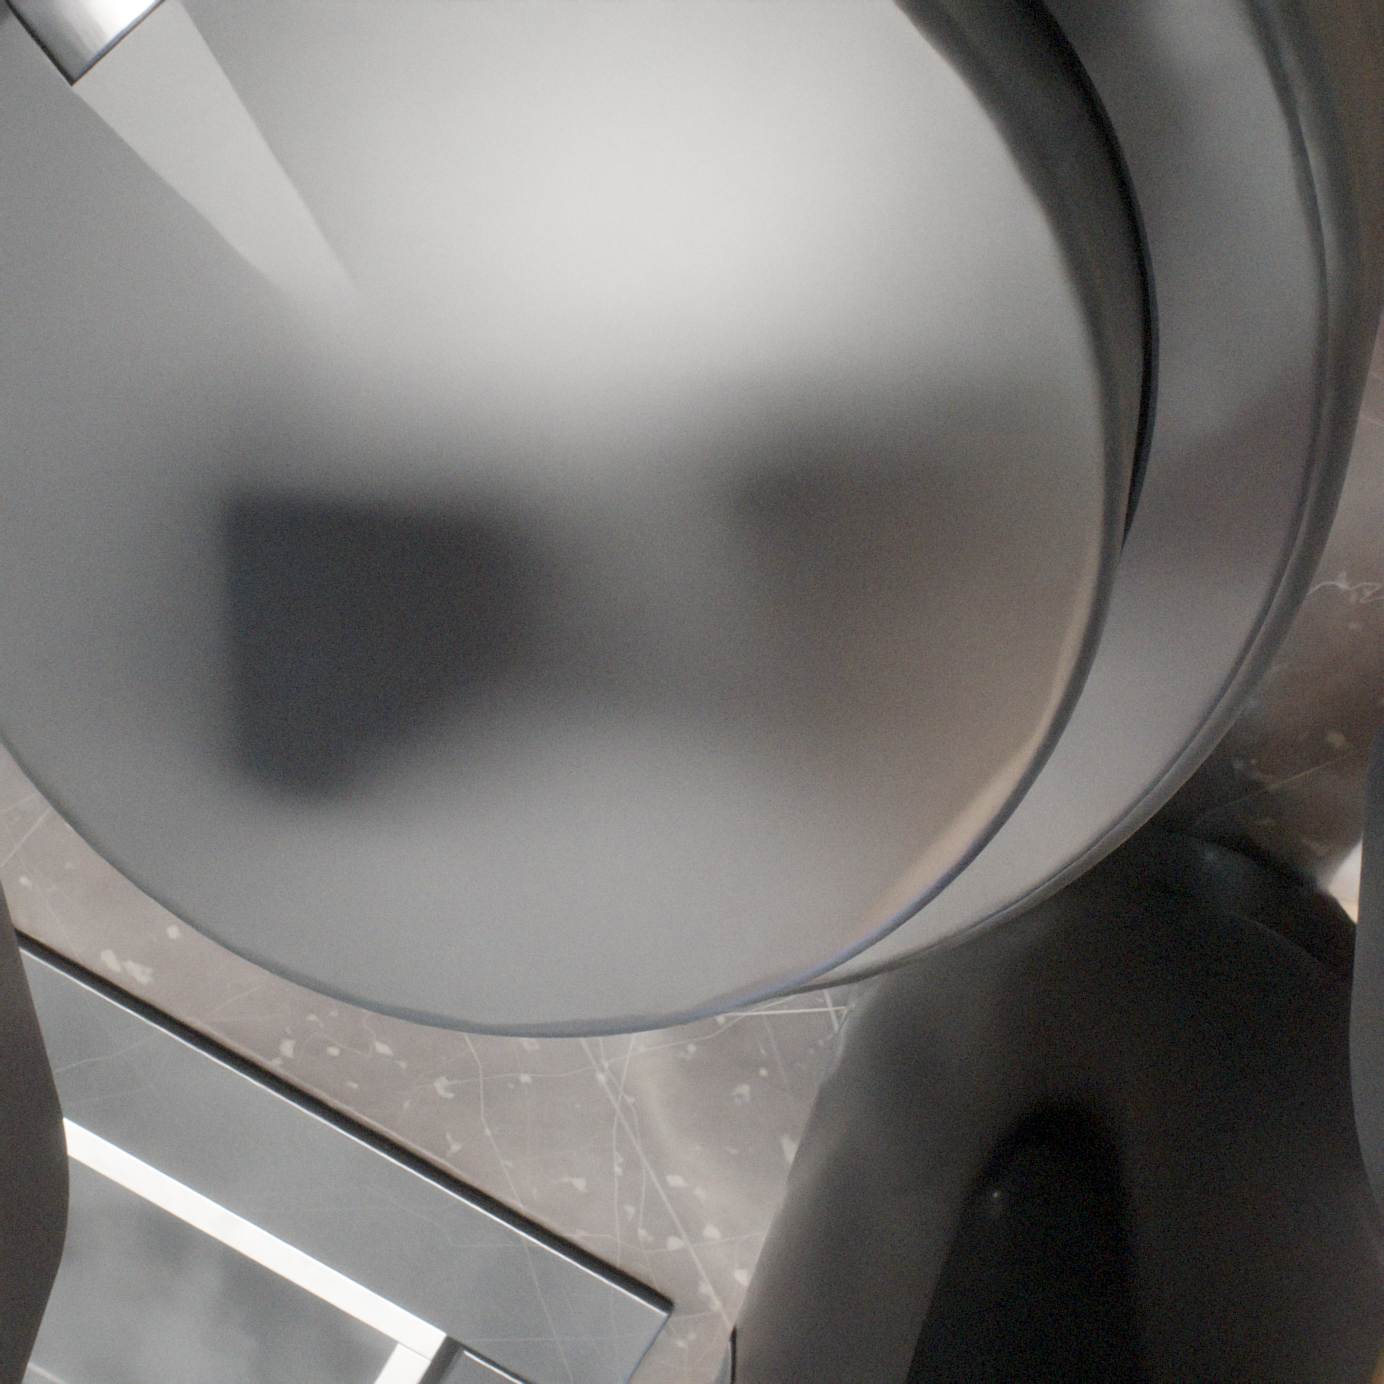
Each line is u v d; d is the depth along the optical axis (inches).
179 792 5.09
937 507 4.55
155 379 4.77
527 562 4.75
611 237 4.49
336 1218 11.90
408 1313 12.20
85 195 4.67
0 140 4.66
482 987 5.11
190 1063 11.75
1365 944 3.93
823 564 4.63
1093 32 5.07
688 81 4.36
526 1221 11.79
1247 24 5.00
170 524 4.88
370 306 4.63
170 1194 12.23
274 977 11.58
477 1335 11.97
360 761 4.98
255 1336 12.46
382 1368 12.36
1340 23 5.70
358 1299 12.23
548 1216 11.75
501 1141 11.65
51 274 4.74
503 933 5.06
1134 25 5.05
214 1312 12.45
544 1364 11.95
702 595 4.70
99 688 5.04
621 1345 11.82
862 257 4.41
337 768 5.00
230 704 5.00
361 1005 5.20
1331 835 10.27
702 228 4.45
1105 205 4.84
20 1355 3.89
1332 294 5.27
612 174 4.45
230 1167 11.92
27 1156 3.99
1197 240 5.18
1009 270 4.37
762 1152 11.38
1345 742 10.11
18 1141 3.95
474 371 4.64
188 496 4.85
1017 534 4.53
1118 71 5.09
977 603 4.60
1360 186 5.36
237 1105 11.78
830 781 4.79
